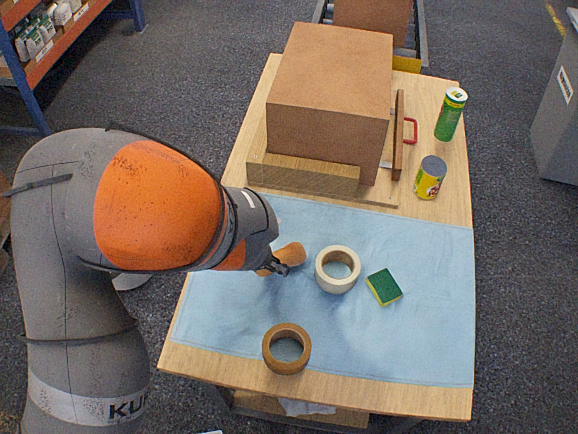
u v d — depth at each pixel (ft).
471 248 3.727
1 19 5.564
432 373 3.099
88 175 1.172
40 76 6.962
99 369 1.246
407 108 4.786
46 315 1.237
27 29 6.799
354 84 3.638
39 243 1.241
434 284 3.536
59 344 1.212
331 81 3.657
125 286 6.153
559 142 6.703
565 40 6.380
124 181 1.167
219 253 1.979
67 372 1.206
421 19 5.934
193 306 3.420
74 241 1.211
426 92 4.966
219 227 1.349
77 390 1.204
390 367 3.138
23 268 1.260
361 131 3.543
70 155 1.209
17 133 7.649
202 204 1.267
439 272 3.600
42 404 1.213
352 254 3.512
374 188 4.041
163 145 1.333
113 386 1.263
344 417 4.696
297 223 3.882
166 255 1.228
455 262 3.655
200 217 1.262
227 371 3.125
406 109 4.776
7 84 6.739
